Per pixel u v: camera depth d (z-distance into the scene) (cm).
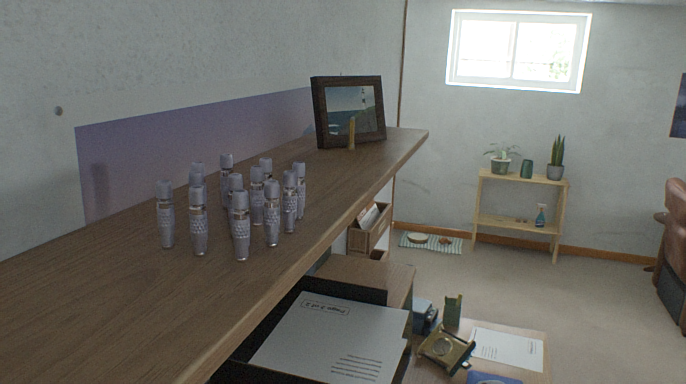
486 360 178.3
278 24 84.6
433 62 460.6
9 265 39.1
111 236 46.0
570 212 457.6
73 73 44.9
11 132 39.6
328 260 127.9
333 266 124.5
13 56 38.8
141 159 55.4
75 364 27.5
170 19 57.2
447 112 468.9
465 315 350.5
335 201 59.3
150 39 54.4
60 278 37.4
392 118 188.0
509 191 470.3
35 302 33.8
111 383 26.2
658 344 320.2
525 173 435.4
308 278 97.0
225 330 31.7
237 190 40.6
